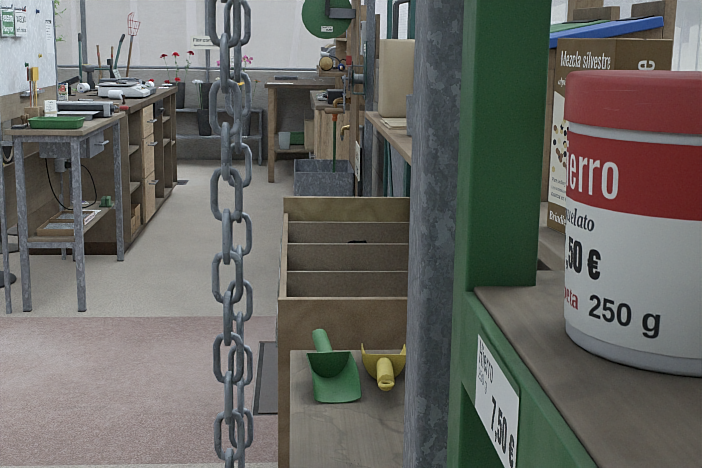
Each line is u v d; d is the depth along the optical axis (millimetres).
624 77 325
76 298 4789
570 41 907
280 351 1657
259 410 3392
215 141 10213
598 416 299
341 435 1250
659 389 323
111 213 5692
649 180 324
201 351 4015
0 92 4359
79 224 4474
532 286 456
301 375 1470
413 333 555
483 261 452
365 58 4615
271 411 3384
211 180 478
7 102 4472
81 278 4526
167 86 7782
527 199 448
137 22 9858
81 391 3544
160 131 7111
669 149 319
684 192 319
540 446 309
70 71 9967
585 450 279
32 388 3566
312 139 8719
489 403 386
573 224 359
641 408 306
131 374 3729
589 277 351
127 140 5611
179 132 10169
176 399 3481
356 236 2447
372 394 1396
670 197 322
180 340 4155
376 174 5541
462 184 463
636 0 1634
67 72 9967
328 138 5991
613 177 334
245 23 573
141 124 6077
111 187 5661
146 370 3777
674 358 334
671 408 306
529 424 323
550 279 470
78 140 4408
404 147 1781
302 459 1177
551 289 451
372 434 1255
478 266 453
